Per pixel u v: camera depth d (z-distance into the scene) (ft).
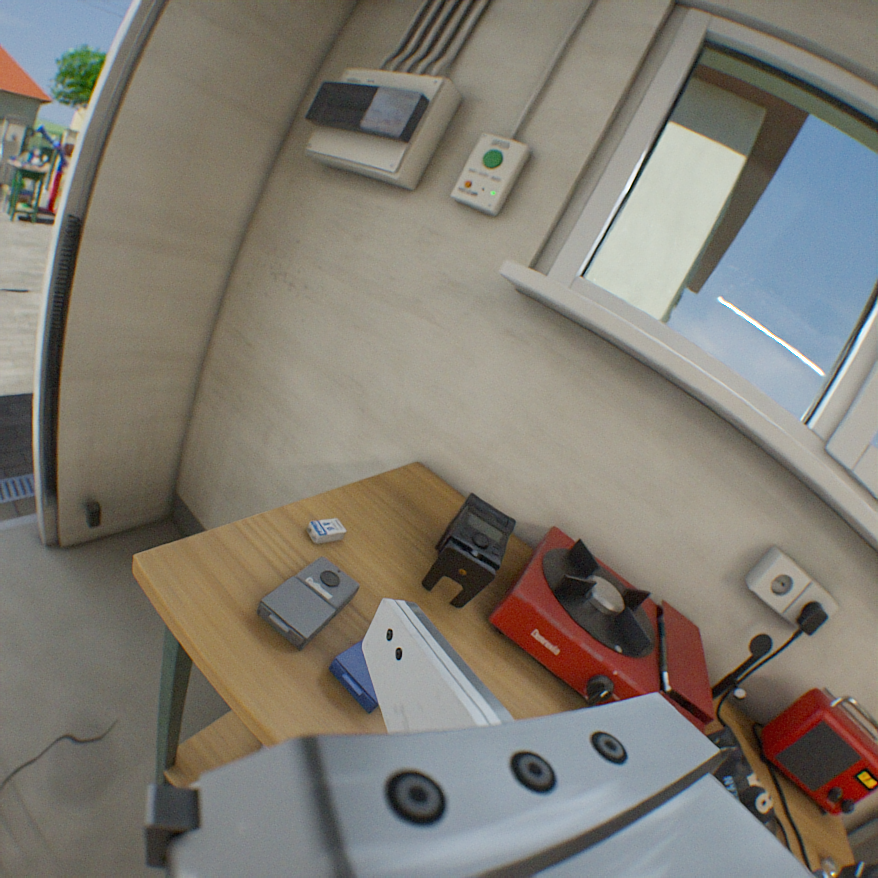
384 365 2.836
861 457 1.402
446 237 2.430
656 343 1.617
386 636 0.361
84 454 3.354
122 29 1.534
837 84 0.995
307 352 3.184
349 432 3.093
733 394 1.473
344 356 3.001
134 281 2.827
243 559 1.384
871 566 1.392
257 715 0.941
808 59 1.033
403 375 2.771
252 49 2.156
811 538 1.598
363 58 2.429
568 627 1.477
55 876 1.404
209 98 2.246
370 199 2.654
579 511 2.307
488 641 1.586
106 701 2.721
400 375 2.783
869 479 1.382
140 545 4.283
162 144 2.256
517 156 1.994
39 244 11.242
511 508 2.531
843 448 1.456
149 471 4.185
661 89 1.591
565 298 1.794
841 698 1.280
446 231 2.421
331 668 1.163
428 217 2.463
